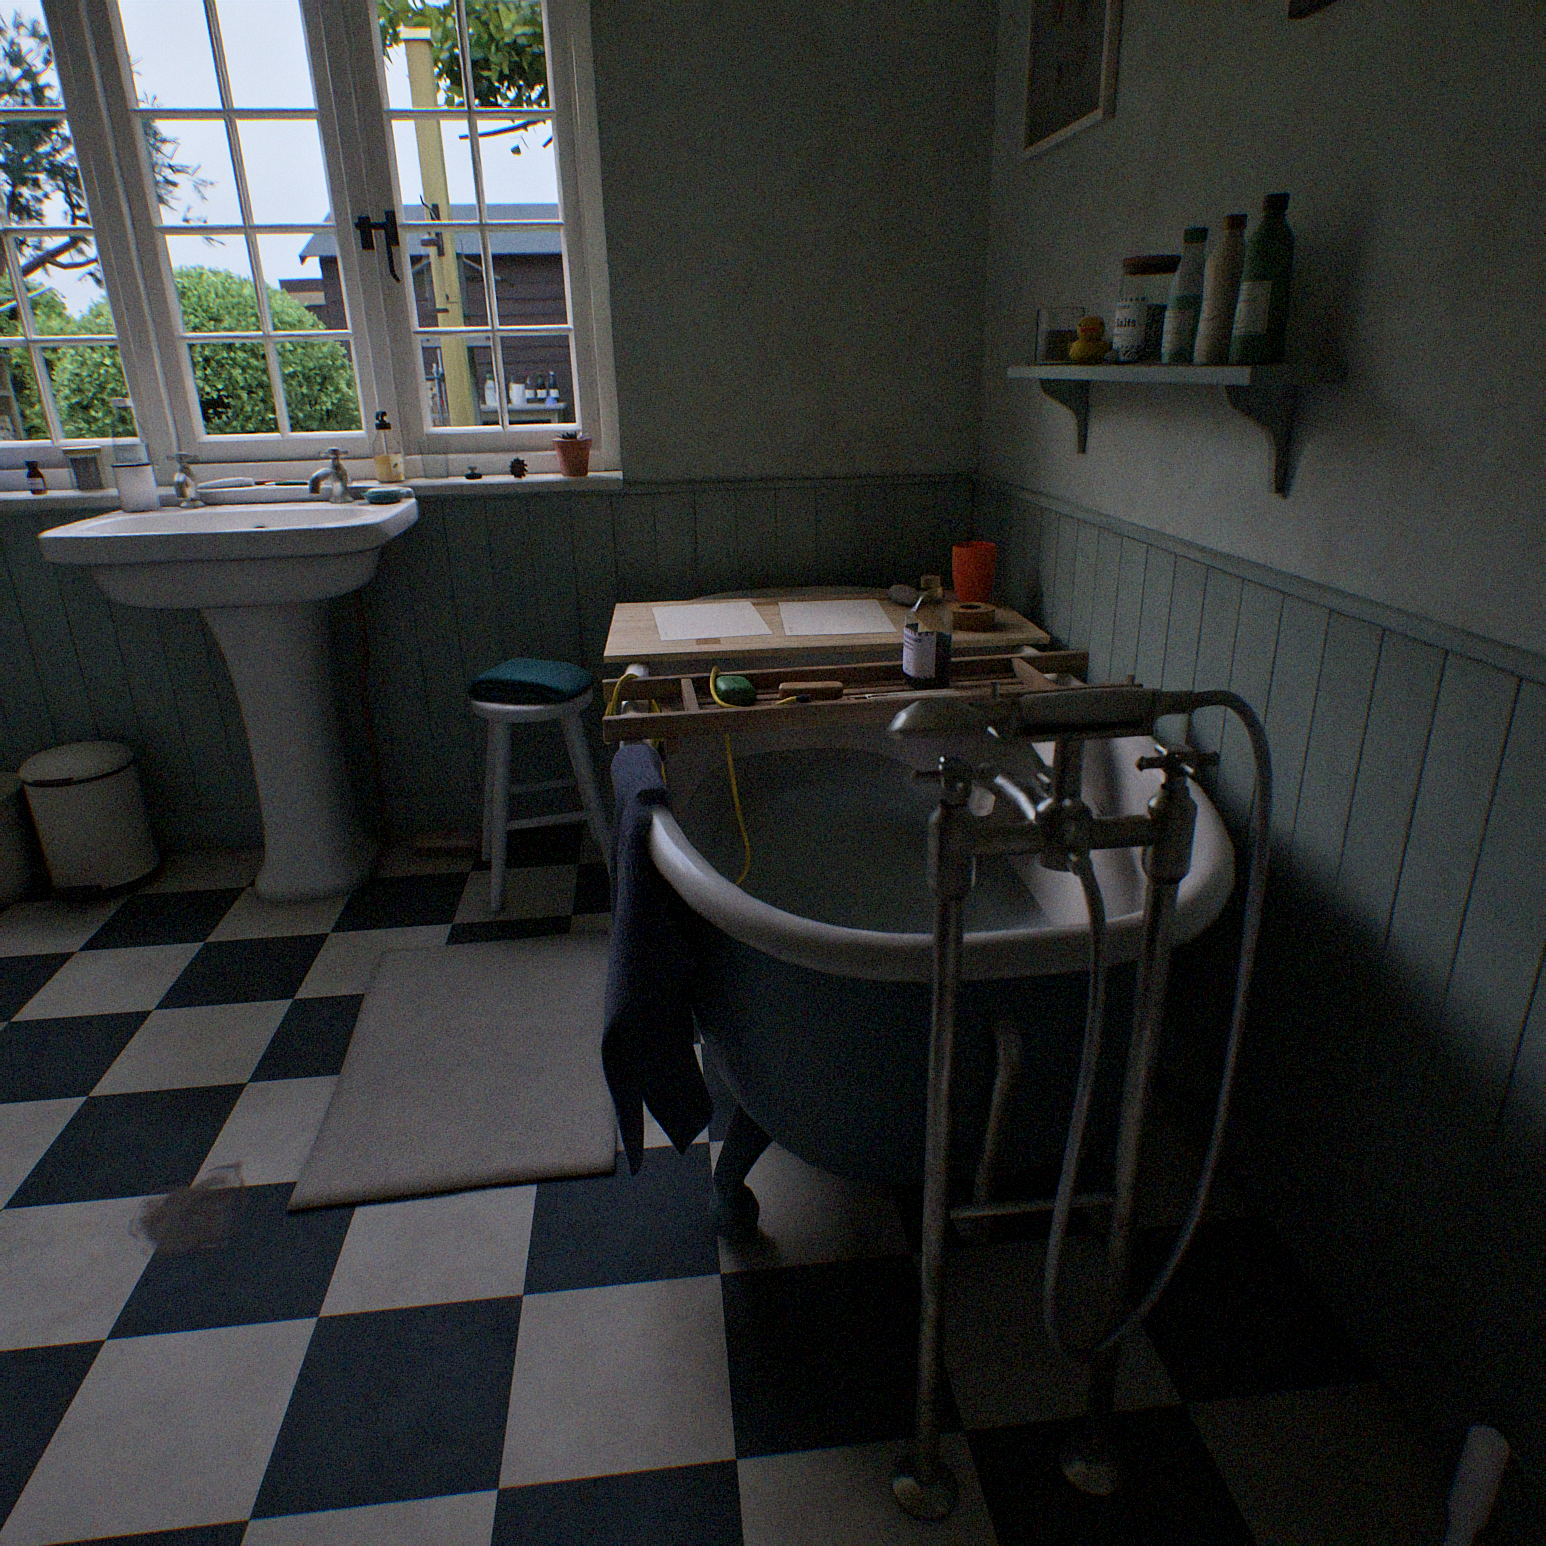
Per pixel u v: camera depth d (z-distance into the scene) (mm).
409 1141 1604
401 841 2649
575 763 2481
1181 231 1524
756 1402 1199
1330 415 1218
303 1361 1262
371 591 2464
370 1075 1759
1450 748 1047
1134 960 992
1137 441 1701
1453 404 1031
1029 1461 1128
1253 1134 1449
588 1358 1257
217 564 1968
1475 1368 1064
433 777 2639
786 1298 1331
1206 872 1083
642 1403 1201
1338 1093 1261
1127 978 1067
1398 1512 1070
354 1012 1947
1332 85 1179
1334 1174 1278
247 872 2504
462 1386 1226
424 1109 1673
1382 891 1160
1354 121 1147
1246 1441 1143
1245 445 1395
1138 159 1640
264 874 2376
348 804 2456
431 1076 1752
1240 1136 1484
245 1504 1104
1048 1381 1215
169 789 2575
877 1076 1083
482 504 2424
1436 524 1063
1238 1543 1046
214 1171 1566
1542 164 914
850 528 2538
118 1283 1376
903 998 1029
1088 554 1891
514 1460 1142
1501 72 951
